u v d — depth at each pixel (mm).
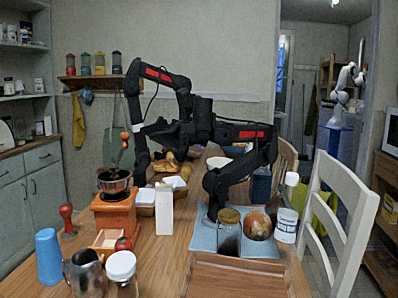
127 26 1668
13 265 1417
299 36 4290
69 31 1750
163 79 926
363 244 485
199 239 679
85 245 629
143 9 1624
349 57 4130
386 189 1581
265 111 1628
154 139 538
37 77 1702
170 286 514
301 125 4626
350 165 2806
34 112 1907
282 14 3971
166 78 932
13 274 489
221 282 519
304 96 4502
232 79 1622
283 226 556
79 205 2076
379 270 1441
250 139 751
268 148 794
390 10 1330
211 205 735
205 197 944
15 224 1456
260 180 878
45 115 1891
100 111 1845
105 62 1753
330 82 3911
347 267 504
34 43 1671
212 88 1658
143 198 855
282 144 1359
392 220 1381
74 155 1974
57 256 494
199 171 1235
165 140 553
